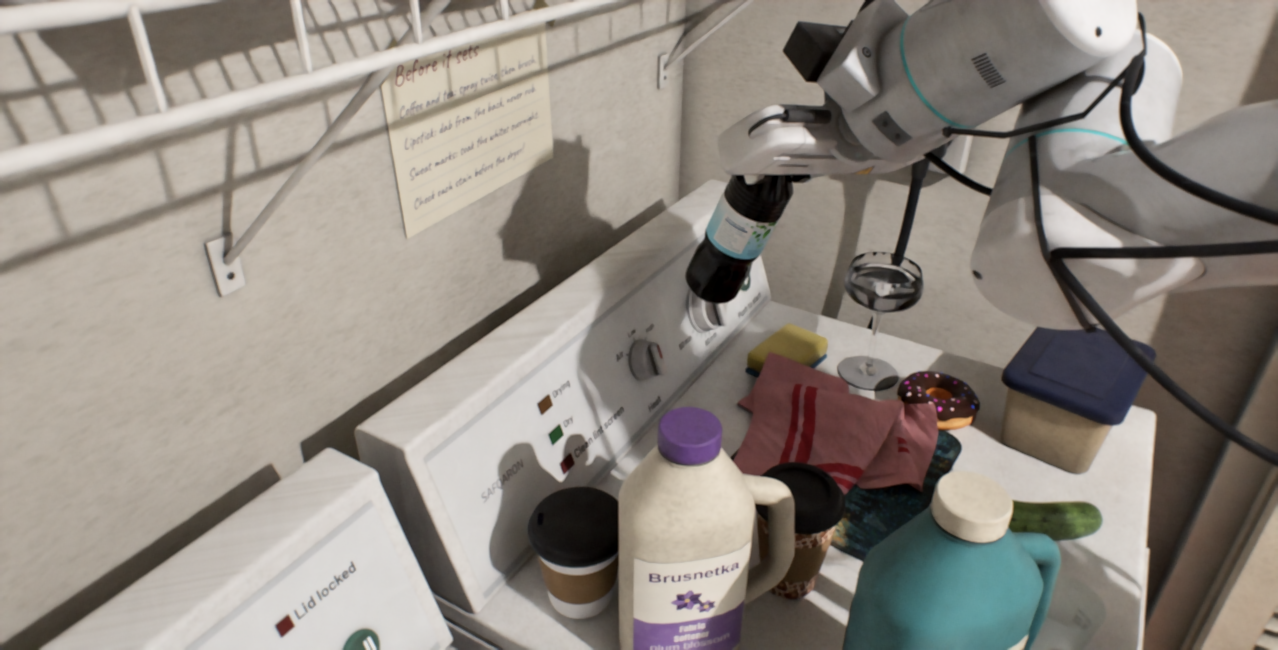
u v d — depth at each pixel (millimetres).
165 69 607
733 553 646
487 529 775
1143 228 474
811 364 1104
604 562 720
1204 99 985
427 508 723
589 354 911
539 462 838
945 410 987
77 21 273
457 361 813
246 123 676
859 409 949
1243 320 1064
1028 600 545
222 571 582
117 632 537
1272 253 424
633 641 686
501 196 996
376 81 504
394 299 882
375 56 381
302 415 812
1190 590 1204
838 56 634
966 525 517
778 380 1058
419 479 714
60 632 653
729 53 1263
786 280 1384
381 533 679
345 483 661
